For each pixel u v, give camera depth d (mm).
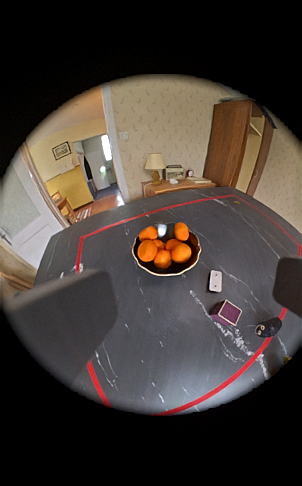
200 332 165
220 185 1063
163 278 264
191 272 271
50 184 1578
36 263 732
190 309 204
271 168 796
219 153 834
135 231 397
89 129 1182
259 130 421
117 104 299
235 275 249
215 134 708
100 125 1237
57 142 946
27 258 606
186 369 108
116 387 69
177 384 83
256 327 131
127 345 149
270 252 286
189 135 756
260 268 249
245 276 241
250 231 375
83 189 2326
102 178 3667
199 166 1141
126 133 555
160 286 249
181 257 228
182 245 233
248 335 132
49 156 1060
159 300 224
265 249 299
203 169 1201
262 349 92
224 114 434
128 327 179
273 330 103
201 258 299
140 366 116
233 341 134
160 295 233
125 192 1008
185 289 240
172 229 312
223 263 281
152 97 321
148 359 129
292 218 803
